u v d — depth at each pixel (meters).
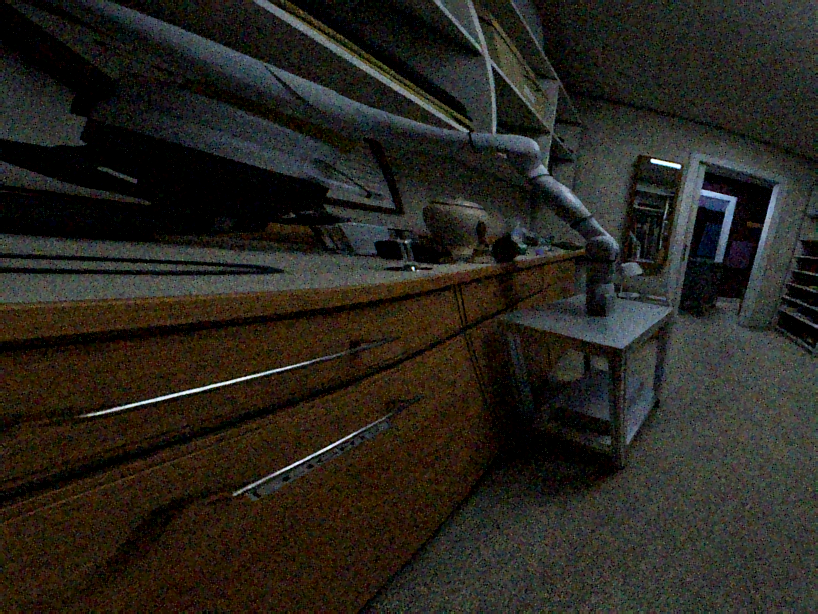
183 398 0.187
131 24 0.290
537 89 0.825
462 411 0.450
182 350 0.198
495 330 0.598
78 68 0.390
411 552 0.388
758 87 1.158
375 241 0.478
